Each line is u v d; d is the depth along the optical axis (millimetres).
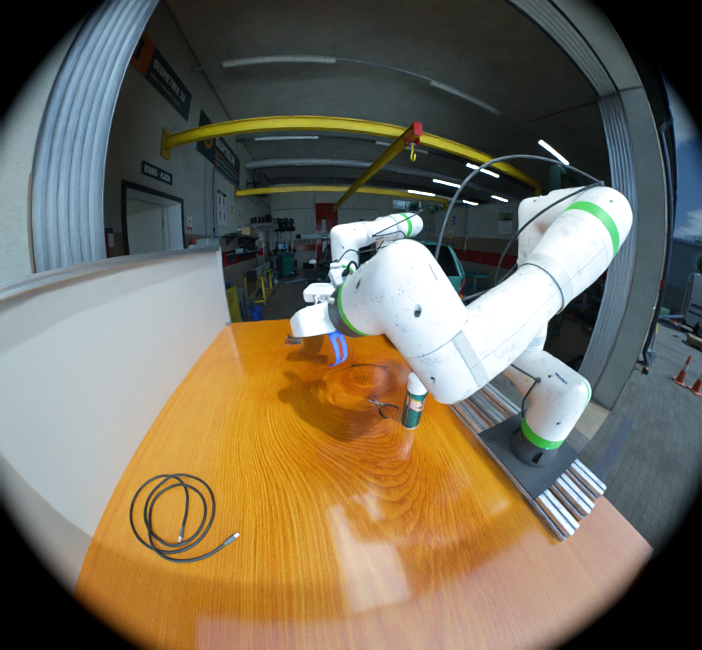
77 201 264
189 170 1965
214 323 1202
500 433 460
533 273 218
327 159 4889
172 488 317
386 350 1079
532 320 203
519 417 498
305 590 171
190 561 166
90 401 266
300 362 971
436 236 5674
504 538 215
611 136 631
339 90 2488
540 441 324
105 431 286
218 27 755
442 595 142
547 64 802
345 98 2735
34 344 129
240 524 286
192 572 147
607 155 1759
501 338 209
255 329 1346
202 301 1051
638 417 745
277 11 761
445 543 247
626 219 141
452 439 522
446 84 2026
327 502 367
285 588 170
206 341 1065
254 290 6036
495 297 233
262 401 701
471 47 1113
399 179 7913
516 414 513
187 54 926
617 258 1034
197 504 301
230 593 134
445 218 283
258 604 128
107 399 328
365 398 733
